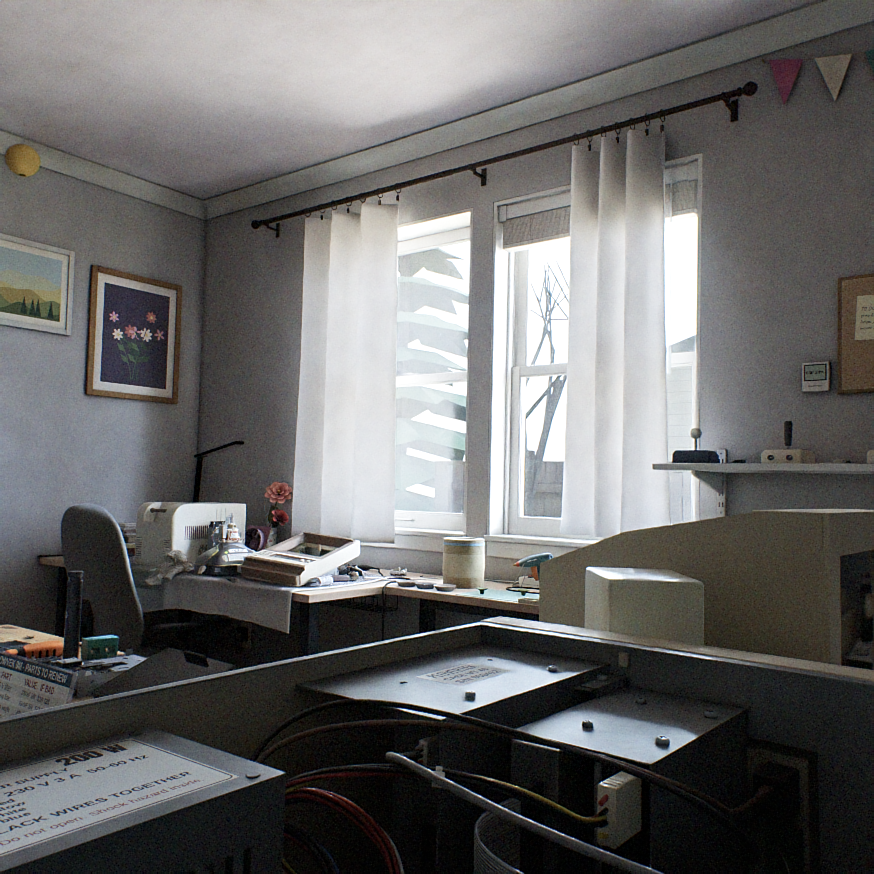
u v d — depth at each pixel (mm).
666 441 2540
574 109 2867
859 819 412
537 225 2960
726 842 417
